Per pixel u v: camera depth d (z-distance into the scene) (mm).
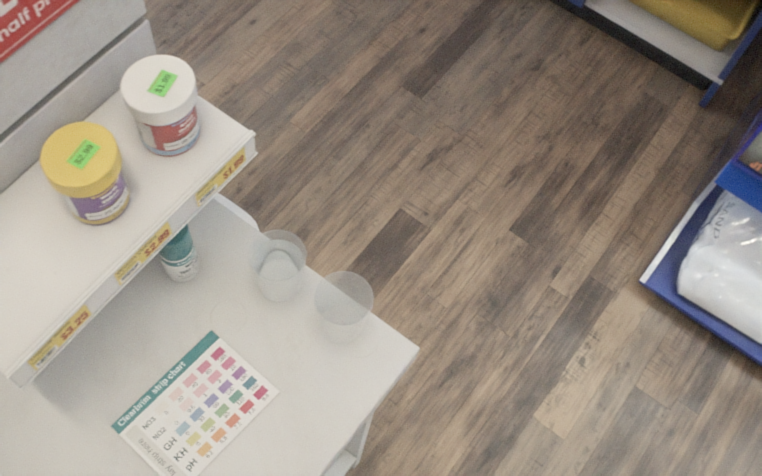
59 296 644
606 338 1718
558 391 1658
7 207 679
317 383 861
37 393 838
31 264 656
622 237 1835
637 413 1644
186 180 700
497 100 1996
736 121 2012
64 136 627
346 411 849
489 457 1588
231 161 720
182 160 710
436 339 1697
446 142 1929
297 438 833
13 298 641
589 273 1792
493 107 1985
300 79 1993
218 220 945
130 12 690
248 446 826
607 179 1906
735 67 2097
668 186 1907
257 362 868
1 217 674
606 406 1648
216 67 1997
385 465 1570
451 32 2091
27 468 801
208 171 702
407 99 1982
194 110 685
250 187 1843
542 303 1748
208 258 922
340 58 2030
